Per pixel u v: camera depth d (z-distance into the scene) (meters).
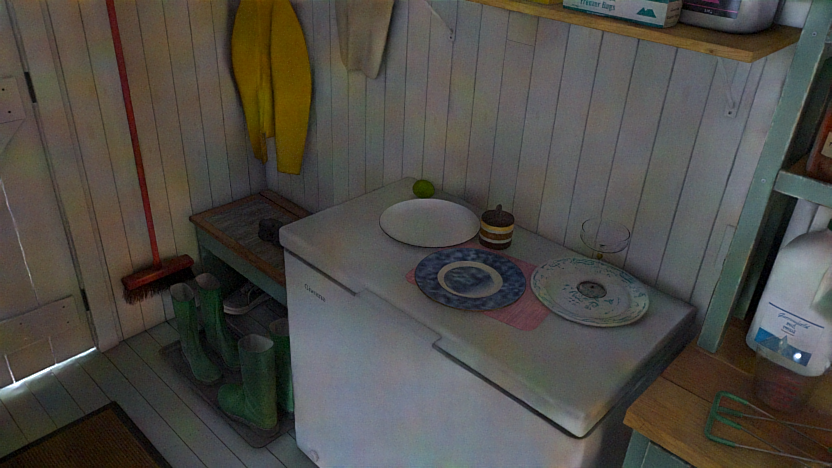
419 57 1.934
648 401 1.181
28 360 2.338
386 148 2.177
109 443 2.128
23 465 2.038
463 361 1.365
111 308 2.487
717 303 1.264
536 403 1.251
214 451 2.128
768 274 1.414
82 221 2.254
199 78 2.390
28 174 2.097
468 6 1.747
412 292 1.491
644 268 1.641
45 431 2.165
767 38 1.134
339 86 2.239
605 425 1.284
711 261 1.510
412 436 1.609
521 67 1.695
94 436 2.150
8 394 2.300
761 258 1.336
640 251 1.632
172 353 2.518
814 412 1.177
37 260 2.224
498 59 1.738
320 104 2.348
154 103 2.301
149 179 2.398
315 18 2.206
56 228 2.230
